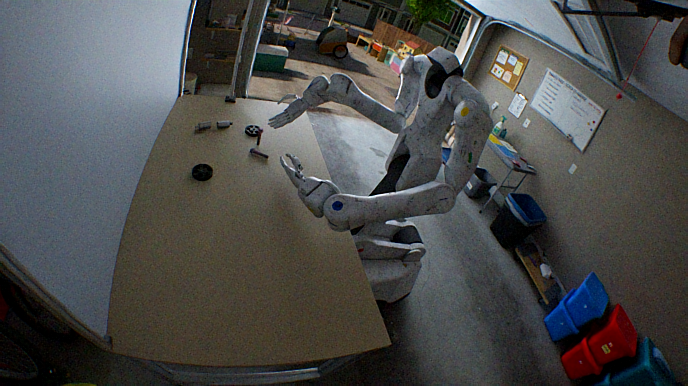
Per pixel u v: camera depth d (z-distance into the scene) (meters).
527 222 2.164
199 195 0.828
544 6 1.183
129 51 0.485
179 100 1.238
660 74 0.690
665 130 0.922
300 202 0.959
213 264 0.666
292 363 0.534
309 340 0.593
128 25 0.420
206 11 2.101
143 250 0.602
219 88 2.649
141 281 0.535
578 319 1.374
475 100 0.691
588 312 1.287
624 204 1.392
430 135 0.969
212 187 0.875
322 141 2.873
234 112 1.294
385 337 0.652
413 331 1.488
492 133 2.914
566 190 2.153
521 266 2.306
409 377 1.224
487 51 3.171
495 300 1.851
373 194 1.250
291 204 0.938
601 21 0.735
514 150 2.771
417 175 1.033
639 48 0.709
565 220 2.139
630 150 1.318
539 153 2.531
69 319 0.230
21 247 0.158
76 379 0.545
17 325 0.505
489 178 3.058
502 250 2.414
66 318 0.222
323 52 6.142
